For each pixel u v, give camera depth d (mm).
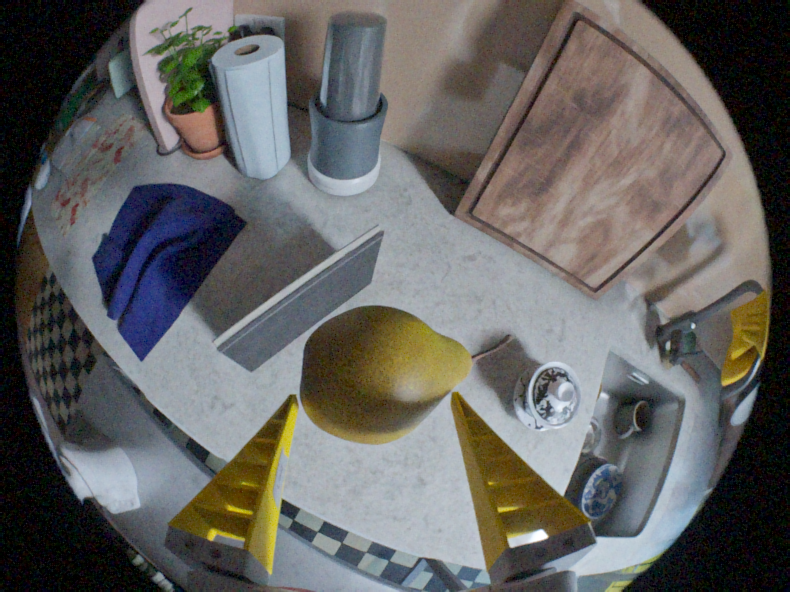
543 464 475
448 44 429
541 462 476
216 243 531
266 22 483
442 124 580
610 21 249
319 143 504
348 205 602
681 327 534
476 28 382
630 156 367
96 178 540
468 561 394
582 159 416
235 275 518
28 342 955
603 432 730
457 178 670
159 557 365
